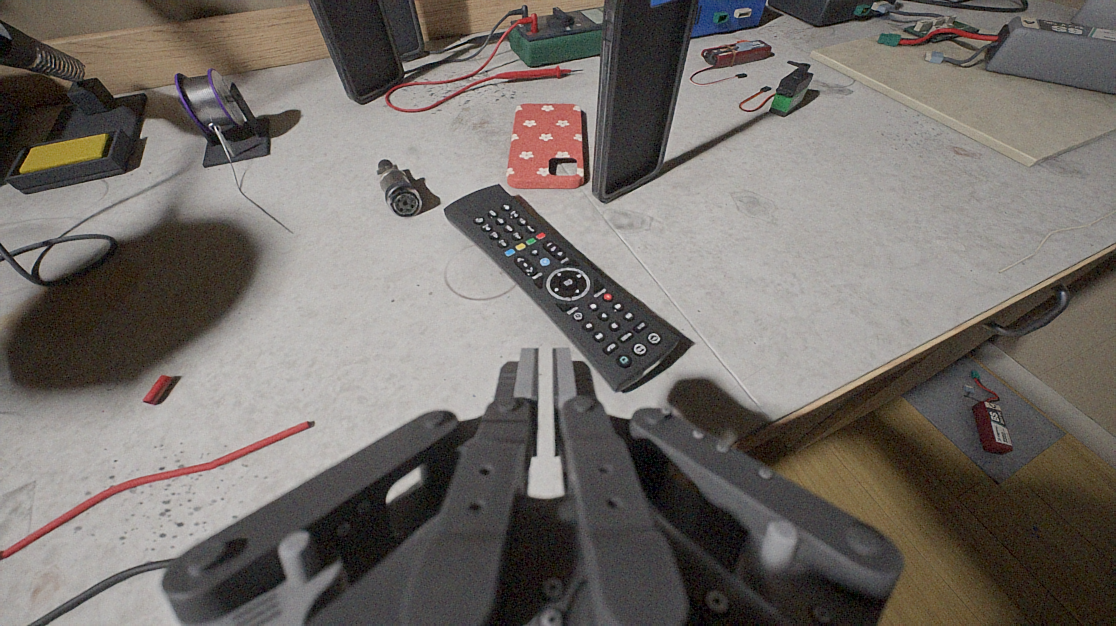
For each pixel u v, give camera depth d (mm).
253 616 67
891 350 285
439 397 263
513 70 551
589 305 278
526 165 400
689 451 95
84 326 297
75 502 225
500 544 63
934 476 1059
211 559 67
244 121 463
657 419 105
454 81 529
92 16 473
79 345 287
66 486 230
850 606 70
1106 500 1024
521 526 76
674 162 422
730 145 441
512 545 73
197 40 506
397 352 284
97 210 376
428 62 567
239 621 66
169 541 214
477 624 52
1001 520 997
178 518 221
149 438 247
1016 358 1186
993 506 1016
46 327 296
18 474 234
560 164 422
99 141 411
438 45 602
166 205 380
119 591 201
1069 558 949
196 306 308
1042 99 485
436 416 105
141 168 415
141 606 197
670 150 435
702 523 94
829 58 554
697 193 391
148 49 494
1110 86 487
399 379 271
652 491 108
